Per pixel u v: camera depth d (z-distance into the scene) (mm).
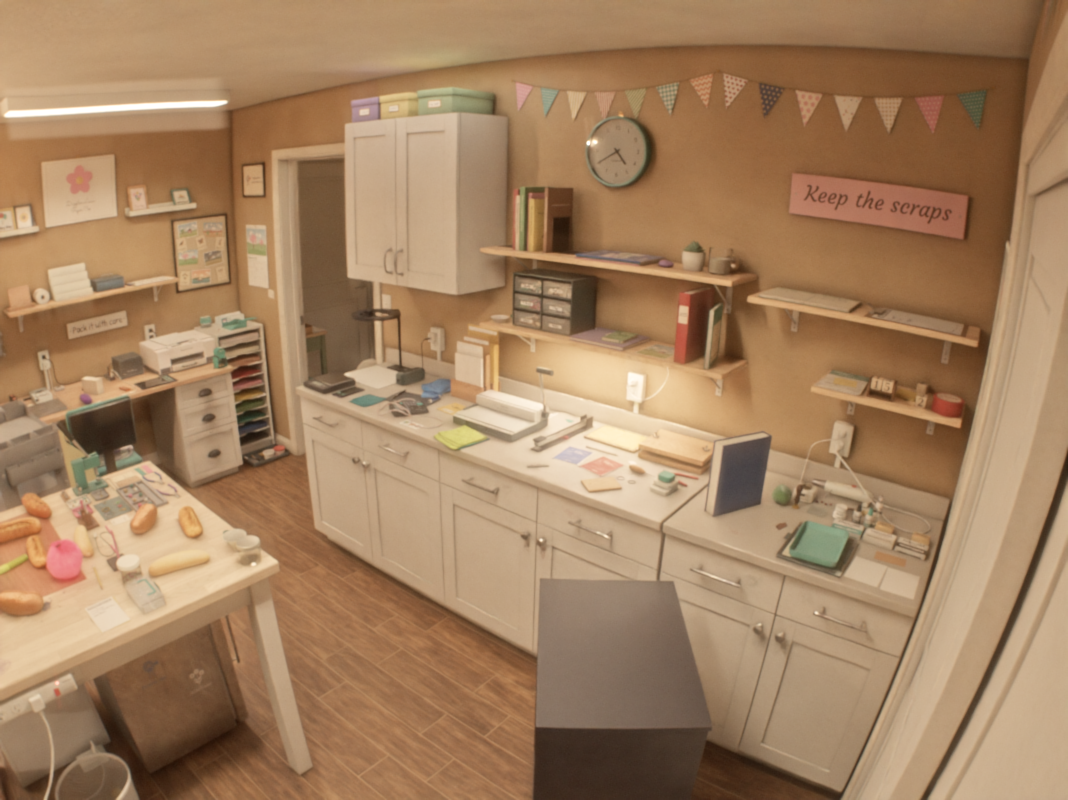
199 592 1632
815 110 2011
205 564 1759
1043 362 518
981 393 1621
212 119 4081
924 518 2073
